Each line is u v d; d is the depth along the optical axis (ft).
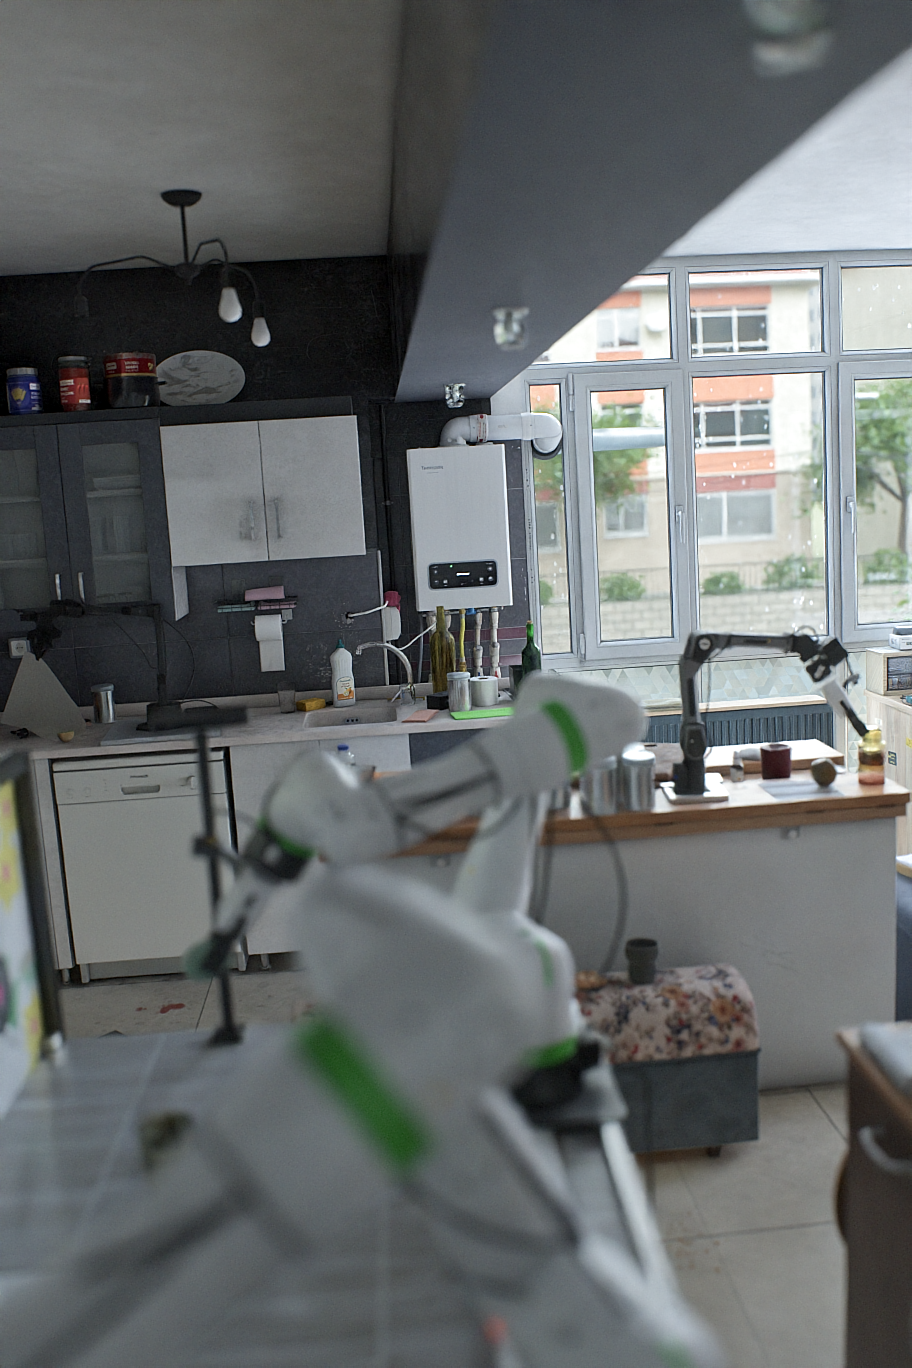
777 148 4.547
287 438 14.256
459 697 14.418
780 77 3.718
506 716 14.088
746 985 9.836
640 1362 3.043
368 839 5.470
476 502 15.521
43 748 13.761
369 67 8.361
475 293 7.593
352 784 5.686
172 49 7.778
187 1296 2.416
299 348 15.151
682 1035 9.610
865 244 16.000
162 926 14.100
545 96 3.798
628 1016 9.626
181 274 11.537
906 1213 5.724
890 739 16.452
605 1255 3.482
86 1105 6.390
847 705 10.529
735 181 5.037
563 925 10.555
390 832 5.512
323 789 5.648
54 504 14.163
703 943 10.681
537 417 15.785
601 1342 3.145
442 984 2.625
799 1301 8.062
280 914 14.200
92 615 14.389
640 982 9.885
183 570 15.273
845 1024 10.906
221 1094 6.443
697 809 10.400
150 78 8.286
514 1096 6.008
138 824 13.899
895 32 3.361
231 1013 7.092
